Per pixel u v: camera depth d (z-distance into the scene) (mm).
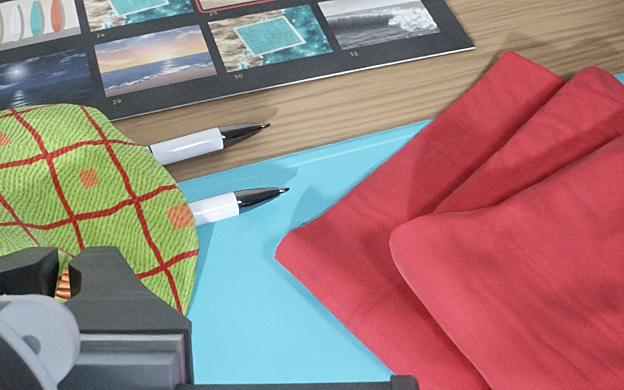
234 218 345
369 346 303
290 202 351
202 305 319
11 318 146
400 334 299
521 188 345
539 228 322
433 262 299
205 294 322
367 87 397
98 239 315
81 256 236
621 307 307
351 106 389
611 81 389
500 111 384
